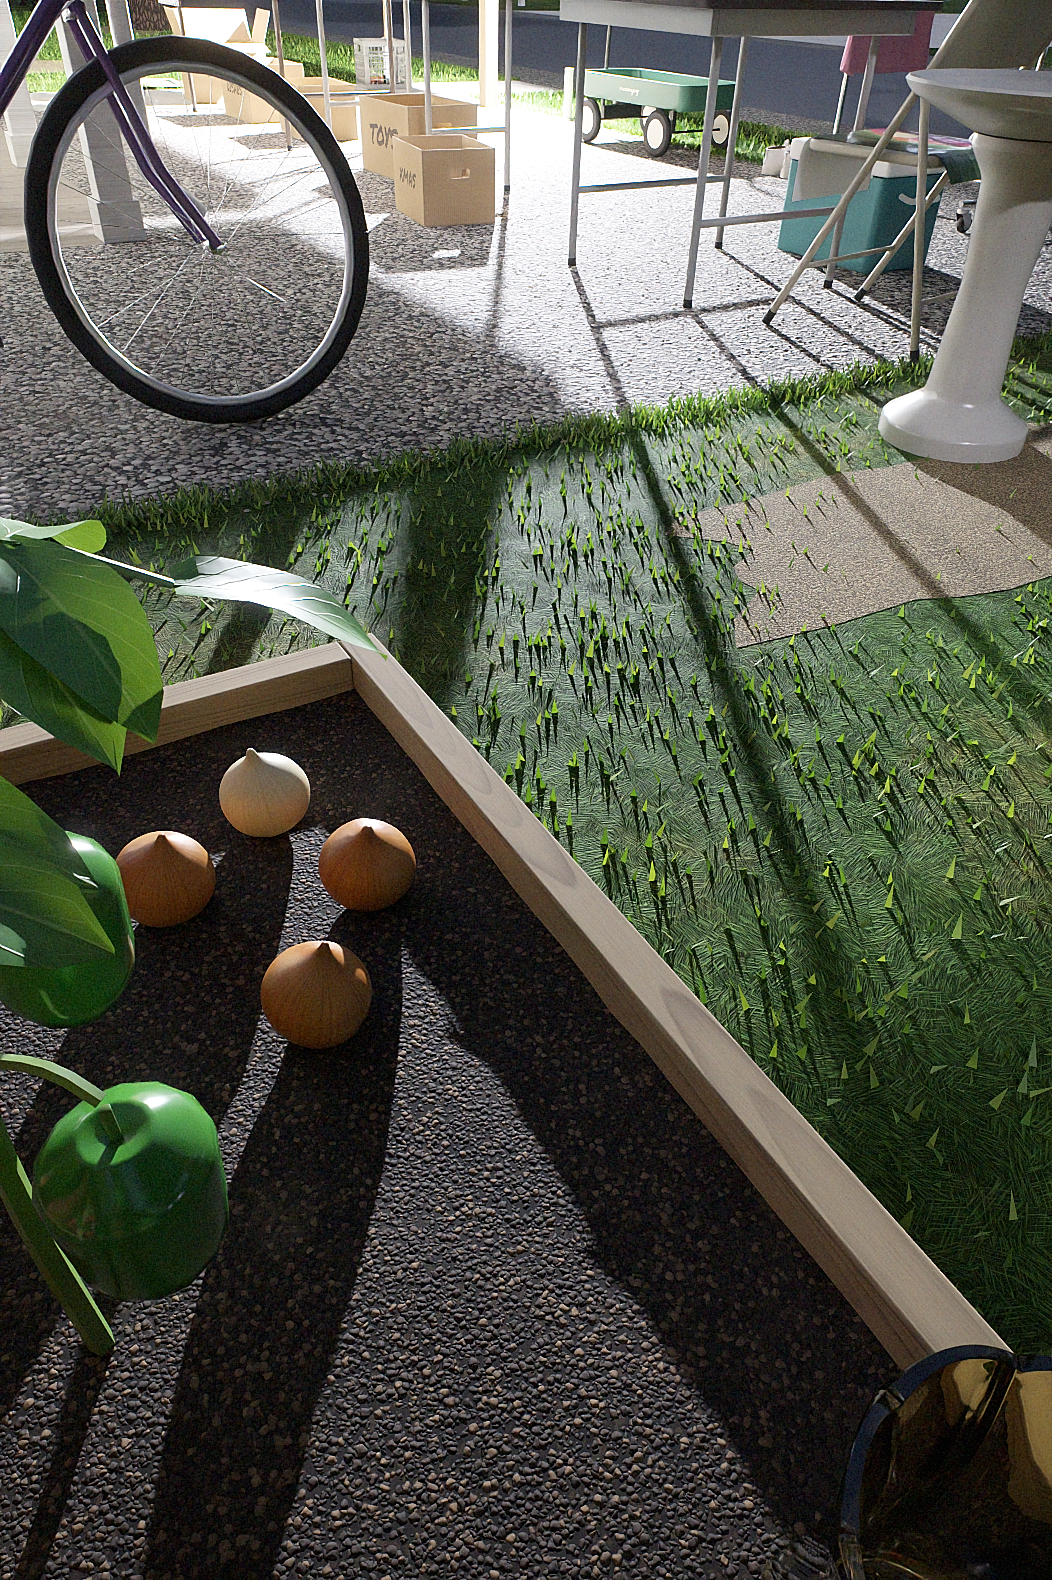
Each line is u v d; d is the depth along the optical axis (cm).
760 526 181.4
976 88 166.2
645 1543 47.7
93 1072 66.8
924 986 100.6
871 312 295.8
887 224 324.0
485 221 377.9
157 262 320.2
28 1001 42.6
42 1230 44.7
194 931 76.5
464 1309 55.6
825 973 101.5
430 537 174.8
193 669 141.2
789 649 149.3
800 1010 97.7
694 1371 53.6
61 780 90.0
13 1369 52.8
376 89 732.7
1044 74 196.3
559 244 354.9
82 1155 36.0
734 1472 50.0
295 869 82.0
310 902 79.3
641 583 163.9
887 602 161.0
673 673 143.5
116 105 183.6
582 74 298.6
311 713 98.9
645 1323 55.4
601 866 112.7
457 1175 62.0
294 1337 54.4
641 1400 52.4
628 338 269.3
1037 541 179.5
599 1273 57.6
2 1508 48.3
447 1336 54.5
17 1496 48.7
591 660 145.6
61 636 27.1
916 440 208.9
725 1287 57.1
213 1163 37.9
